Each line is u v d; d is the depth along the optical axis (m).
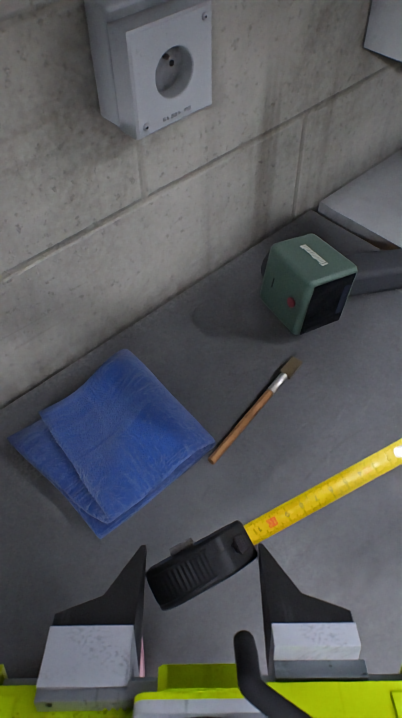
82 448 0.587
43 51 0.457
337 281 0.650
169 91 0.502
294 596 0.288
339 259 0.666
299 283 0.644
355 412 0.631
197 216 0.698
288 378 0.656
